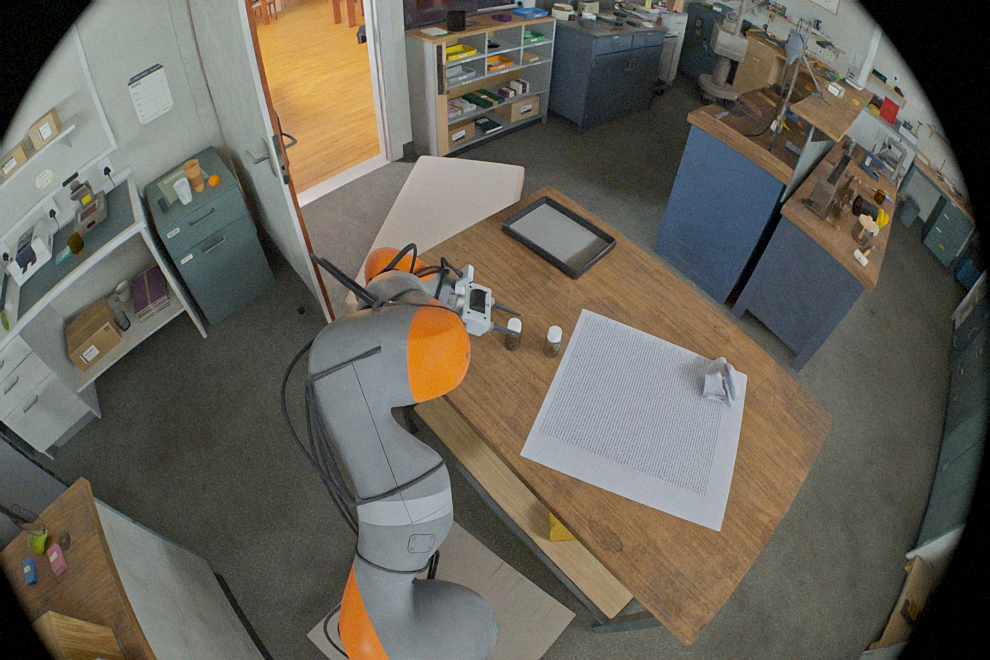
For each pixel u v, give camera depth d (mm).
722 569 879
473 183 2750
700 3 3862
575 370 1177
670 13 3326
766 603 1524
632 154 3293
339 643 909
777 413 1100
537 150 3256
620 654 1474
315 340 609
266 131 1362
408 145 3141
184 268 1954
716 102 4139
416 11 2413
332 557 1697
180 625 976
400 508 576
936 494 1521
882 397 2080
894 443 1899
